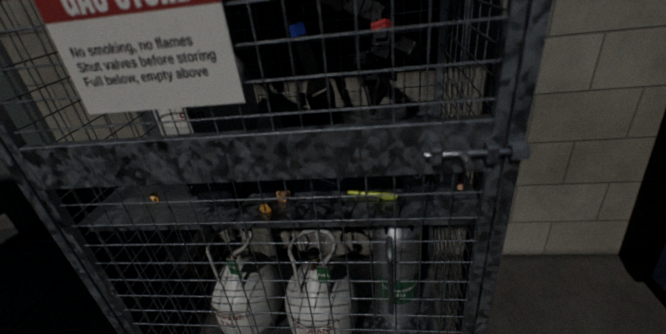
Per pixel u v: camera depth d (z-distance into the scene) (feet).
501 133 1.816
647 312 4.295
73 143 2.187
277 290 4.422
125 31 1.745
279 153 2.026
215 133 2.054
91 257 2.753
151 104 1.942
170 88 1.880
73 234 2.600
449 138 1.862
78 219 6.673
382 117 3.848
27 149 2.214
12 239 7.223
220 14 1.653
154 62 1.813
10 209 6.735
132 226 2.642
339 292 3.906
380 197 2.536
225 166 2.115
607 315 4.321
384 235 3.762
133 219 2.689
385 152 1.947
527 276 4.960
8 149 2.240
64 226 2.549
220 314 4.044
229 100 1.878
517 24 1.545
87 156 2.191
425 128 1.847
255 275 4.215
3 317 5.442
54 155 2.216
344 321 3.873
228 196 2.596
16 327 5.241
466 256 5.413
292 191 2.768
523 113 1.735
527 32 1.547
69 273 6.143
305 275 3.978
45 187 2.368
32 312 5.461
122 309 3.058
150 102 1.937
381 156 1.963
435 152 1.804
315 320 3.748
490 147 1.762
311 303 3.804
